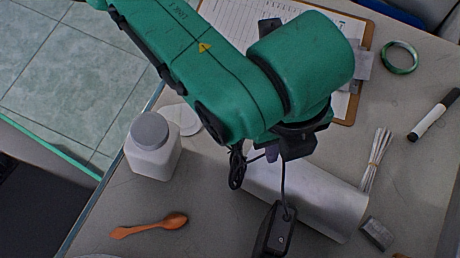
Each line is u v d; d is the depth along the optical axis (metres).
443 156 0.783
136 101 1.722
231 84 0.336
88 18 1.844
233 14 0.857
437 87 0.834
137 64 1.782
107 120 1.685
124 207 0.712
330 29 0.346
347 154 0.772
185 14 0.397
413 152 0.782
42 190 1.328
